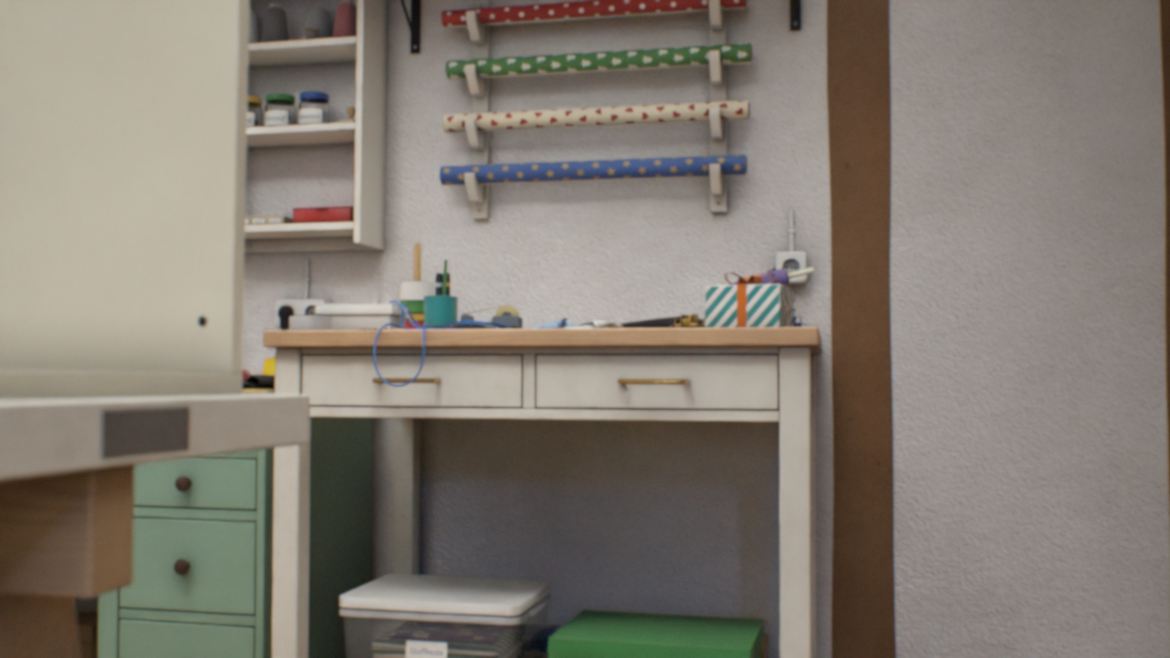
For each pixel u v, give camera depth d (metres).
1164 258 2.349
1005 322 2.410
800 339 1.839
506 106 2.667
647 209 2.585
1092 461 2.361
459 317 2.669
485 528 2.633
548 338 1.928
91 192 0.878
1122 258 2.366
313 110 2.653
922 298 2.449
